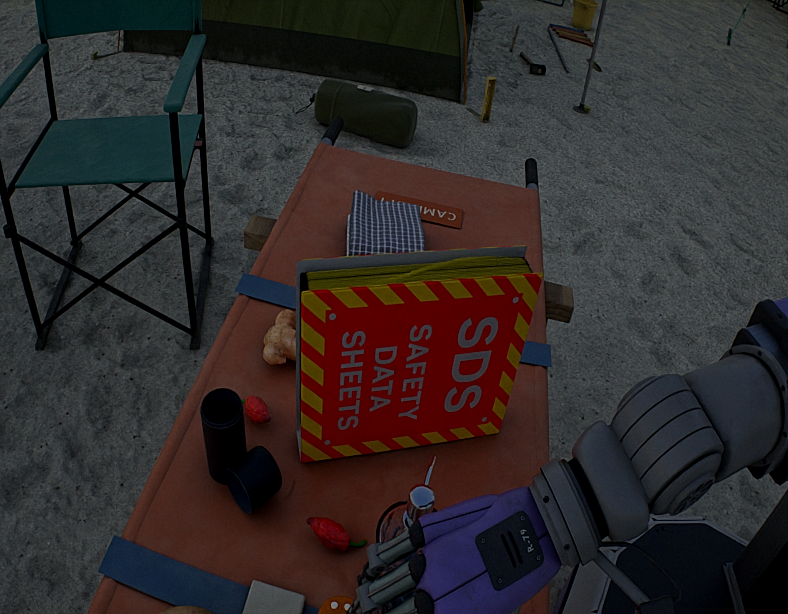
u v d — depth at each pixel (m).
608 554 1.097
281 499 0.792
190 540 0.730
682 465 0.342
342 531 0.743
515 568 0.365
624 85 3.717
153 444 1.473
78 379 1.585
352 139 2.690
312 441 0.811
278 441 0.859
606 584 1.046
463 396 0.833
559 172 2.699
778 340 0.408
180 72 1.436
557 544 0.367
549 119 3.116
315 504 0.794
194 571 0.701
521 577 0.364
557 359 1.838
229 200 2.262
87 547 1.252
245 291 1.059
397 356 0.757
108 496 1.351
